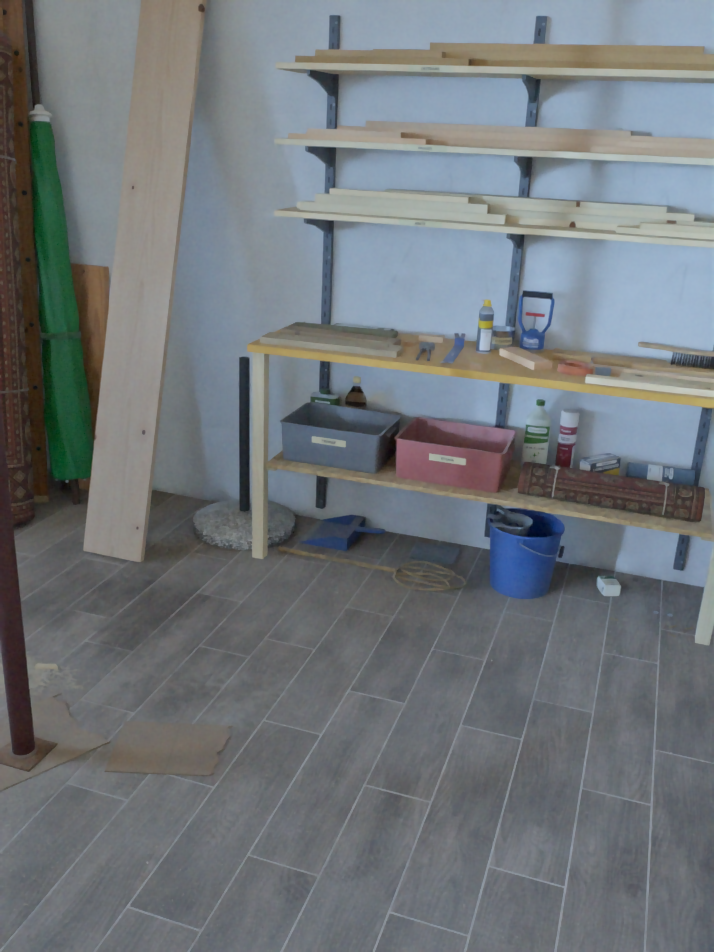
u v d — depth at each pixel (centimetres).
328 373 362.7
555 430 341.3
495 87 309.6
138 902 192.9
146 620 302.3
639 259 312.4
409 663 284.3
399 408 358.8
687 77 267.6
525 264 325.3
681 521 297.3
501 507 358.3
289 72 330.4
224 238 359.6
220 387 381.9
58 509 385.3
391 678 276.0
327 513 384.8
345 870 203.6
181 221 331.4
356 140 310.9
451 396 350.2
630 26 290.8
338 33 318.8
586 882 203.2
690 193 300.7
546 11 297.2
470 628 306.0
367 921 190.7
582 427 337.6
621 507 301.7
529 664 286.5
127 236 335.6
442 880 202.0
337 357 308.4
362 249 342.9
